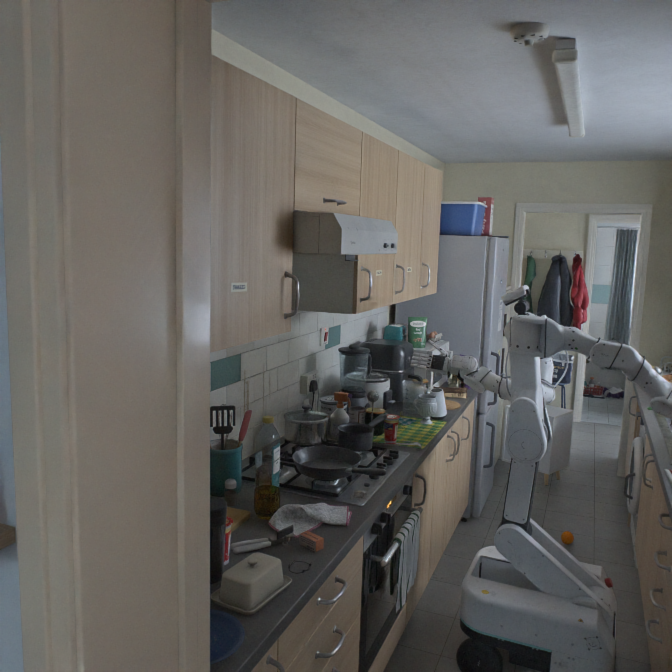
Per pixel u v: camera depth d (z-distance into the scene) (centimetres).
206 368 83.5
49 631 65.5
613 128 349.9
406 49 220.3
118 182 65.5
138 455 72.0
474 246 383.3
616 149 421.8
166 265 74.0
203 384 83.2
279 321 195.9
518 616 245.0
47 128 58.2
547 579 254.9
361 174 252.4
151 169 70.1
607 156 454.5
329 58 233.9
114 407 67.6
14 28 57.3
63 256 60.3
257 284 181.1
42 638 65.4
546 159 480.1
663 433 294.2
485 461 408.1
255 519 191.9
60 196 59.3
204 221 80.4
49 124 58.0
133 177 67.5
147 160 69.4
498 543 261.5
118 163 65.2
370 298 274.8
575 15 182.8
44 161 58.7
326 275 262.4
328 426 281.6
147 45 67.8
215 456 206.1
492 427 395.3
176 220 74.7
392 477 230.0
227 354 227.9
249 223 174.2
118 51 63.9
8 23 57.5
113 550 69.3
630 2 171.7
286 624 144.0
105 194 63.9
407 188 314.1
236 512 192.2
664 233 469.0
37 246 60.3
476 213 388.1
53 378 61.5
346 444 243.8
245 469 230.7
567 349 229.4
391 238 241.5
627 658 275.4
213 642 131.5
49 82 57.5
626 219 615.7
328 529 186.7
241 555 169.7
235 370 234.0
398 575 222.7
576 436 603.7
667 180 464.1
